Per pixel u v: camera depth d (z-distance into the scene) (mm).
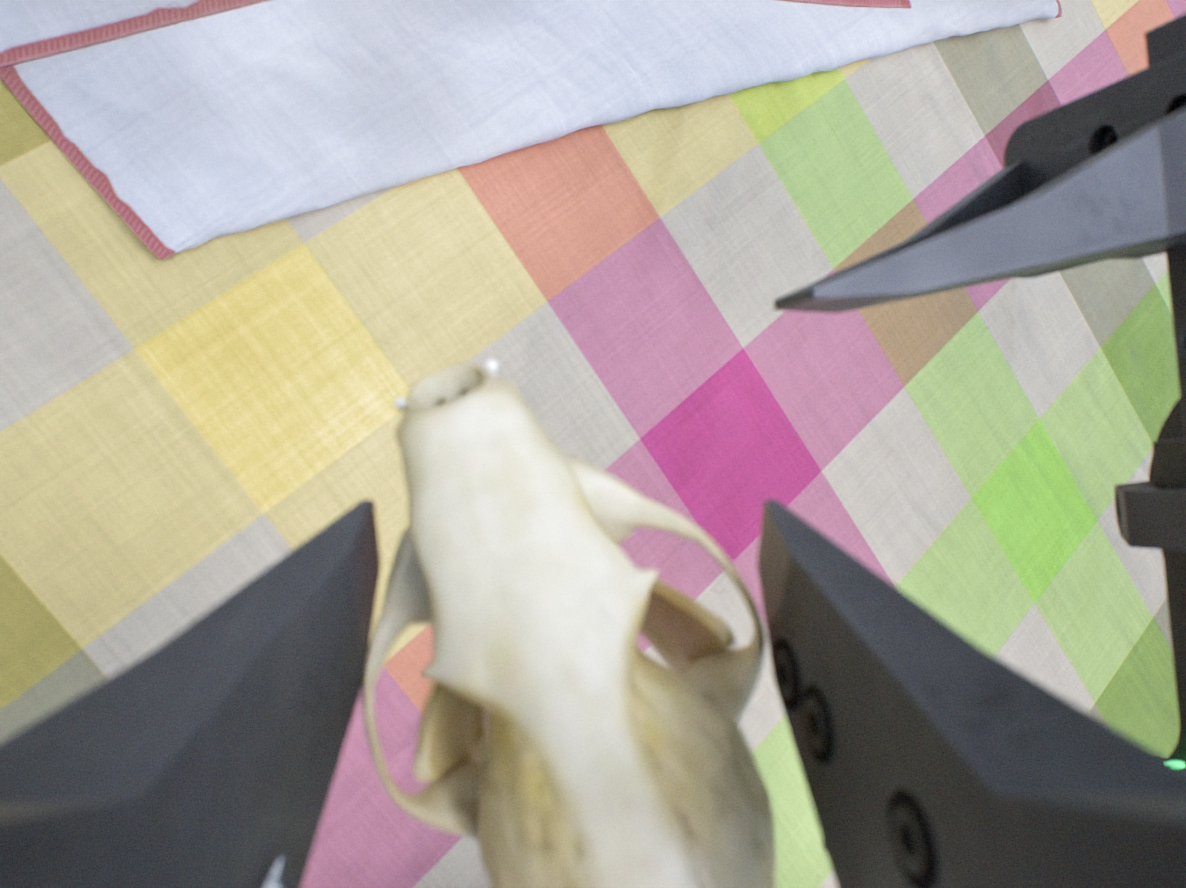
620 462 337
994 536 416
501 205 325
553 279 332
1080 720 80
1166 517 172
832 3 392
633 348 343
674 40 354
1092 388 455
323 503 289
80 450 262
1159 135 148
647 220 351
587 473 122
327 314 295
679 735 107
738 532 356
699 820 105
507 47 324
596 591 108
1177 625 186
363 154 295
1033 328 440
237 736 85
